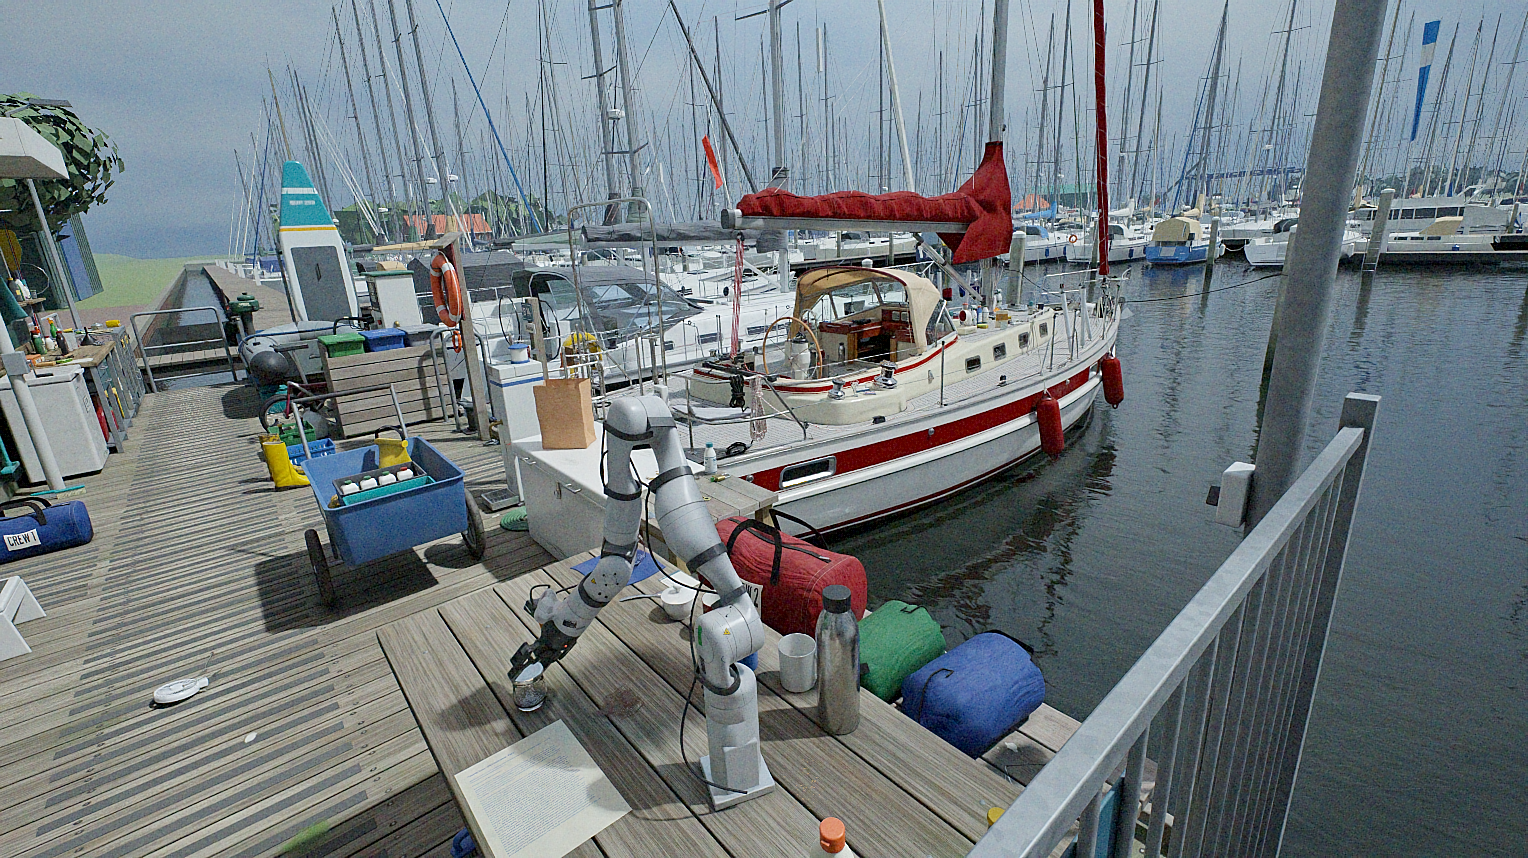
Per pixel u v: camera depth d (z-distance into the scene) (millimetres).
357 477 3493
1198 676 802
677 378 7798
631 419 1162
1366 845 2860
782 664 1379
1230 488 1360
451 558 3634
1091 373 8258
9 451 5112
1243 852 1332
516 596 1808
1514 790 3087
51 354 6234
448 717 1360
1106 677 3969
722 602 1095
